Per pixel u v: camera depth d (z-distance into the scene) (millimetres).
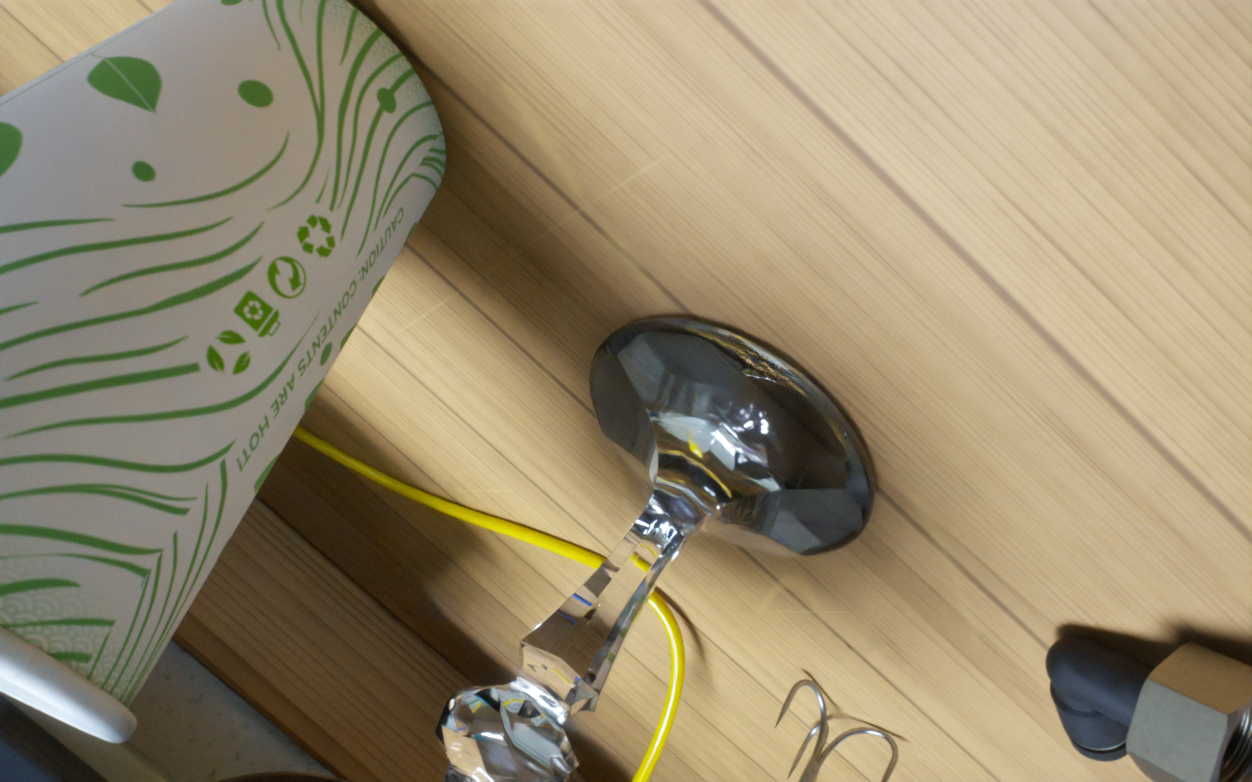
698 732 310
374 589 423
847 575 192
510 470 250
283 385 133
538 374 207
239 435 125
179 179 120
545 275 180
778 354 157
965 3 101
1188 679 139
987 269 122
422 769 413
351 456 314
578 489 235
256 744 402
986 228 118
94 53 132
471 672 428
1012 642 176
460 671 439
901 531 172
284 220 130
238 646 399
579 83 140
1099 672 152
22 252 106
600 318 179
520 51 143
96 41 216
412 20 151
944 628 186
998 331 128
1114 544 144
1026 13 98
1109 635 159
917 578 179
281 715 397
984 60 104
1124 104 99
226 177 125
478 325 207
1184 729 135
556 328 190
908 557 176
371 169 146
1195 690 136
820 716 248
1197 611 143
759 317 154
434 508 293
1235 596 137
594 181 154
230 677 393
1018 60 102
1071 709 161
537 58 142
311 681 407
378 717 413
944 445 150
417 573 367
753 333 157
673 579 240
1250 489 123
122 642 111
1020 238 117
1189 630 147
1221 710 132
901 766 241
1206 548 134
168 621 121
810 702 245
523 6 136
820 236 135
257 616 407
